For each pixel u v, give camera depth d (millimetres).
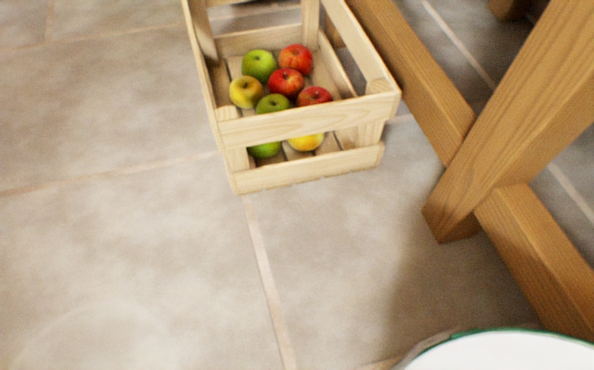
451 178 524
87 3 991
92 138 747
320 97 711
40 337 549
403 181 685
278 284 587
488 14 947
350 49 656
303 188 679
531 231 424
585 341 297
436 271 595
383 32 632
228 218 649
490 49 876
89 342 545
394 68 627
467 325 551
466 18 940
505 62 852
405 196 668
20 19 957
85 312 568
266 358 530
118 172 704
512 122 383
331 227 638
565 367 334
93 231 639
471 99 792
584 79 298
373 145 643
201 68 560
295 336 546
